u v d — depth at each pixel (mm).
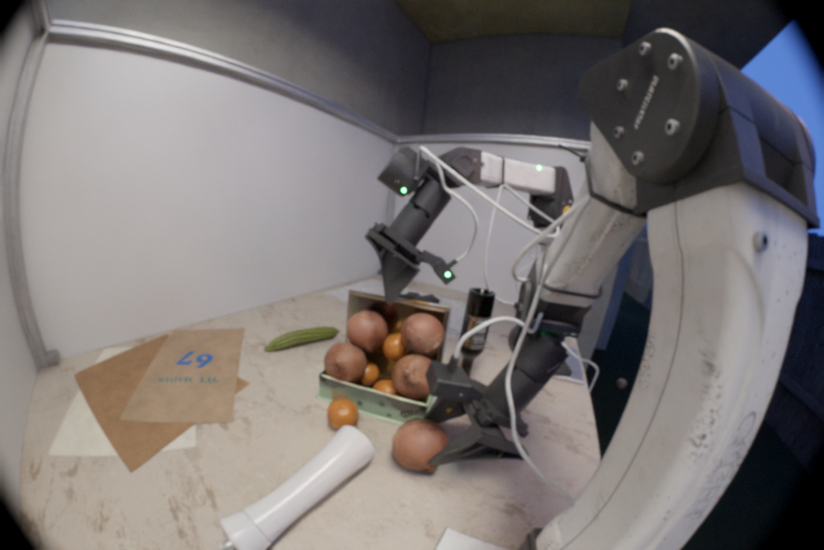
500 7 904
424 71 1404
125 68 242
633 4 555
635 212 87
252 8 462
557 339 256
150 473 158
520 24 1002
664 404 56
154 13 248
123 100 271
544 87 1109
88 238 281
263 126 614
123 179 330
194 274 535
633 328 3009
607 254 164
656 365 67
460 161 374
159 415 246
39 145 134
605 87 89
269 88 586
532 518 192
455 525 195
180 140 425
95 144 250
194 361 401
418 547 168
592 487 75
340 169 935
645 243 4718
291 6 562
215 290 596
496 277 1067
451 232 1146
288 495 179
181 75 364
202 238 540
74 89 161
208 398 323
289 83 610
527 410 400
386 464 283
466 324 461
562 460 276
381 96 1118
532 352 261
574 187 849
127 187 343
